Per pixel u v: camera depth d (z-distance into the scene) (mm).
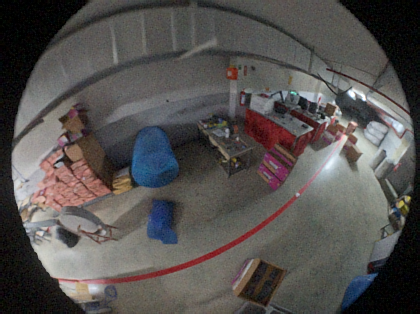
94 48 237
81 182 1601
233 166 2711
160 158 2027
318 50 786
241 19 445
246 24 482
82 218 908
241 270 1207
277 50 707
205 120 3227
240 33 528
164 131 2965
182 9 306
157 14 279
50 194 1083
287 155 2106
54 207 1231
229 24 460
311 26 345
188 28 412
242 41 578
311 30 404
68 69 203
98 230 1450
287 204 2048
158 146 2103
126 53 364
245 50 636
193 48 484
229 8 400
